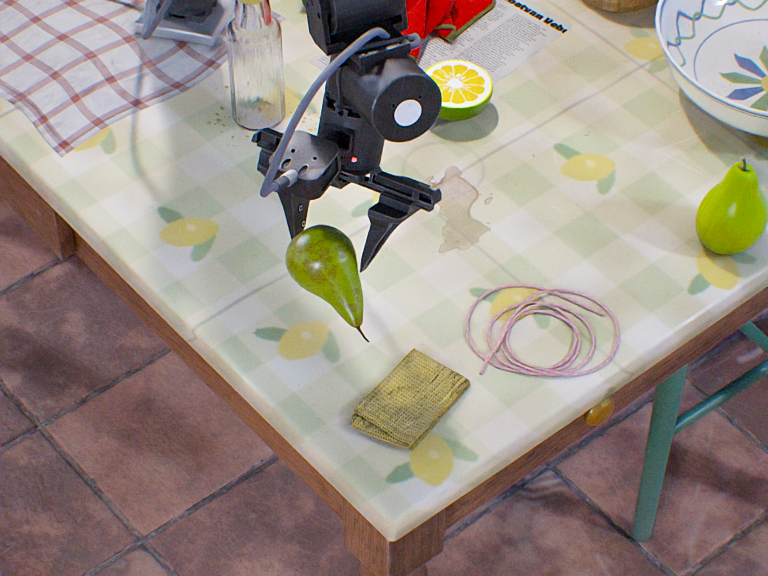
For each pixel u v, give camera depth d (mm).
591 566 2538
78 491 2616
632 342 1787
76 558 2543
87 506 2600
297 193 1574
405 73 1530
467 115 1957
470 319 1806
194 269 1847
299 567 2537
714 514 2593
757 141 1970
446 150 1958
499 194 1916
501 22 2092
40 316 2829
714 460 2655
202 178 1930
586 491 2621
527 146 1962
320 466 1716
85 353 2782
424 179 1930
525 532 2574
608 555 2549
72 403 2722
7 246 2923
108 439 2677
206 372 1961
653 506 2508
